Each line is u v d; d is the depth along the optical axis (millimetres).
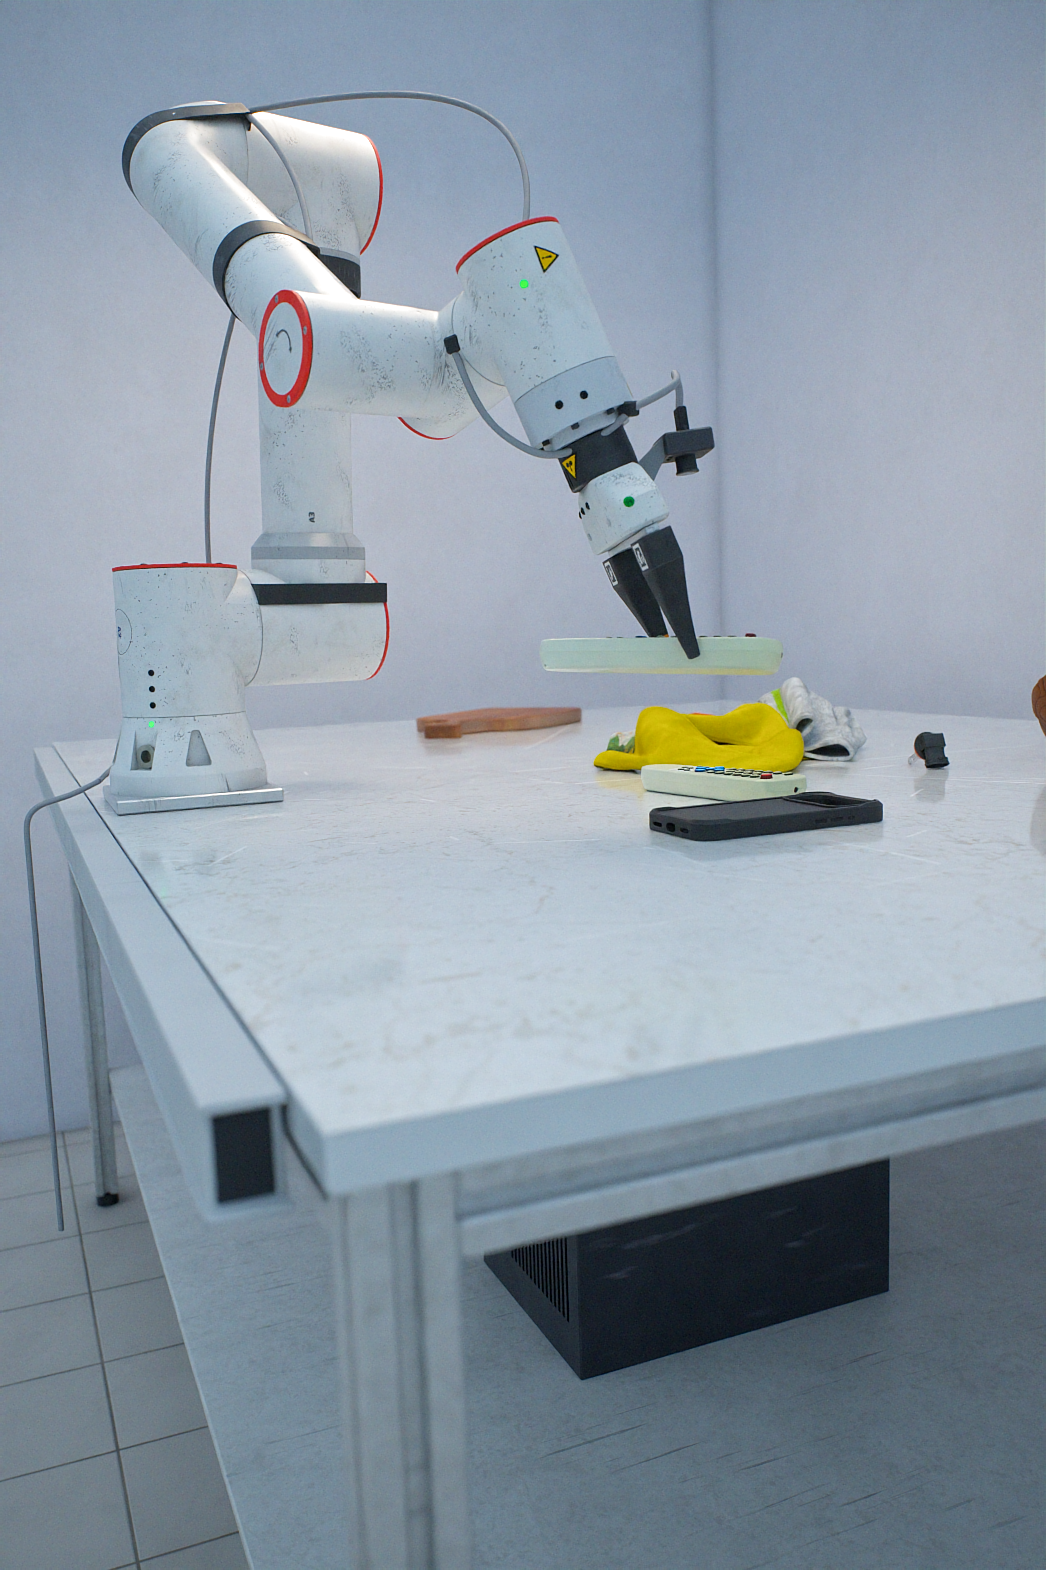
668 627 2875
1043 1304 1291
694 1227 1221
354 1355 415
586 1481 1047
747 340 2738
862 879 732
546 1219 427
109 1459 1451
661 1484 1040
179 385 2403
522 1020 488
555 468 2726
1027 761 1296
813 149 2476
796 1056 449
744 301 2736
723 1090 438
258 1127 431
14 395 2291
